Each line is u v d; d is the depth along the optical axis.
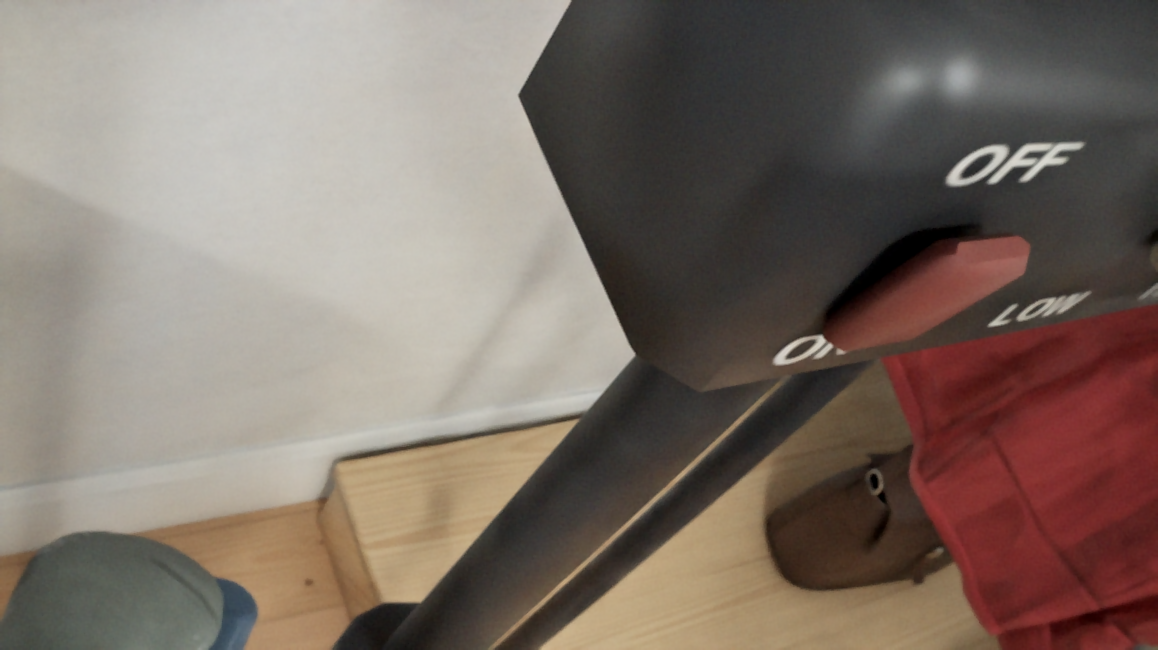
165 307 0.964
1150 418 0.648
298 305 1.043
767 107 0.097
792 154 0.095
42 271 0.856
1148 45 0.098
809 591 1.454
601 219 0.118
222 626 0.068
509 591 0.241
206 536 1.325
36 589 0.063
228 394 1.136
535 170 0.998
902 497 1.325
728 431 1.538
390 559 1.261
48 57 0.679
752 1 0.096
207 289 0.965
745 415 1.564
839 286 0.107
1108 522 0.678
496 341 1.257
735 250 0.103
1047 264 0.124
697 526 1.440
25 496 1.134
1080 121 0.095
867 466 1.339
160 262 0.907
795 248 0.101
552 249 1.128
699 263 0.106
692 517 0.818
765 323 0.108
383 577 1.246
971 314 0.129
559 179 0.124
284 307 1.036
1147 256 0.137
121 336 0.975
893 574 1.463
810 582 1.419
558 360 1.360
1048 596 0.716
